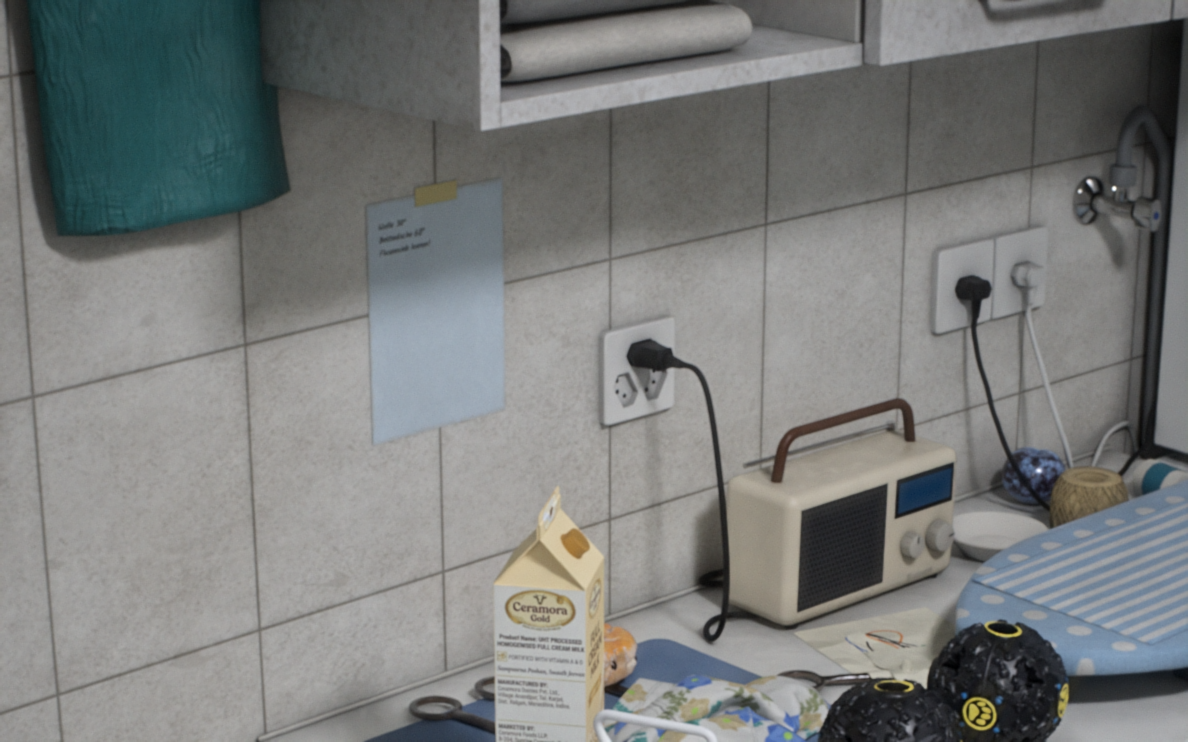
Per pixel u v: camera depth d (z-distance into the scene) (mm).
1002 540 2724
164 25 1962
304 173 2132
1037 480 2811
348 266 2194
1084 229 2869
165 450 2125
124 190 1971
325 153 2140
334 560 2284
